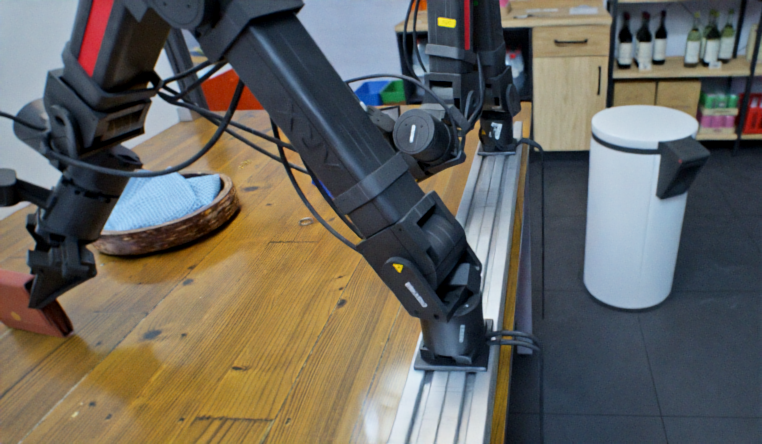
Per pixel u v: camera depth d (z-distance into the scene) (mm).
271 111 385
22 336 595
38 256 514
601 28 2585
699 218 2429
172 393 509
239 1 339
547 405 1530
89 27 409
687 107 2943
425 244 405
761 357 1651
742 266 2083
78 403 503
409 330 576
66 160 494
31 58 914
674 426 1443
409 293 416
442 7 658
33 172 920
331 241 750
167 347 568
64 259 517
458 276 451
